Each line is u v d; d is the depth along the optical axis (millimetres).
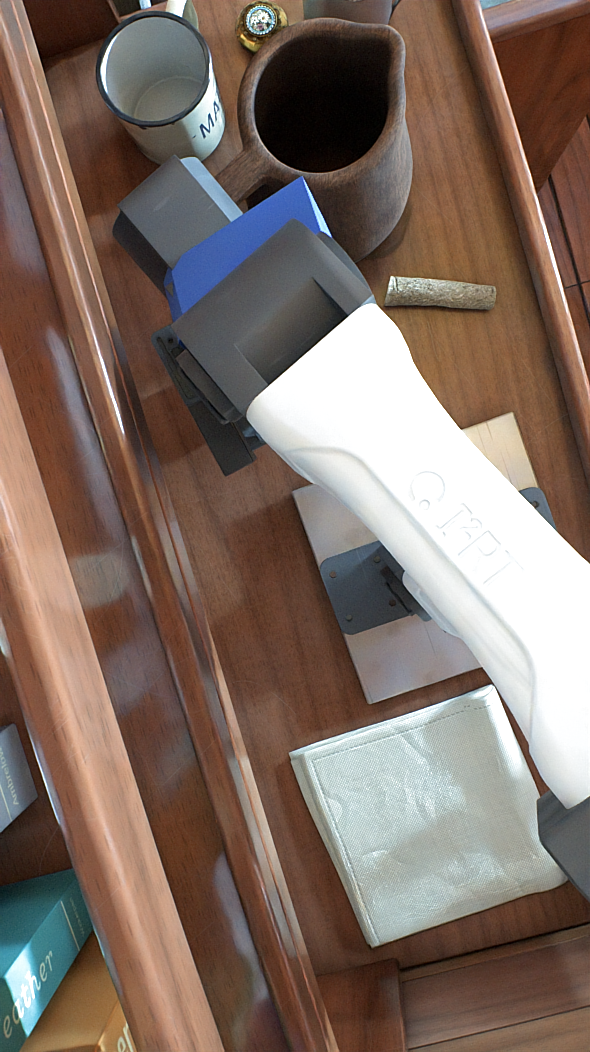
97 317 303
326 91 551
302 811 685
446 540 253
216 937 332
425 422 266
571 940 669
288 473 665
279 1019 311
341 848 680
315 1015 327
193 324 298
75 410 319
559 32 880
